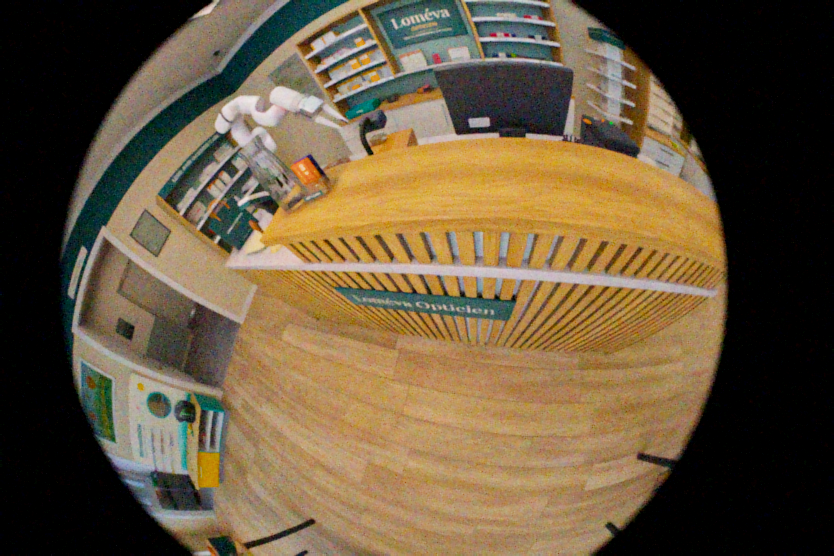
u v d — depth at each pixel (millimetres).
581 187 192
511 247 308
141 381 778
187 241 1428
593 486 357
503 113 315
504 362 1032
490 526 518
